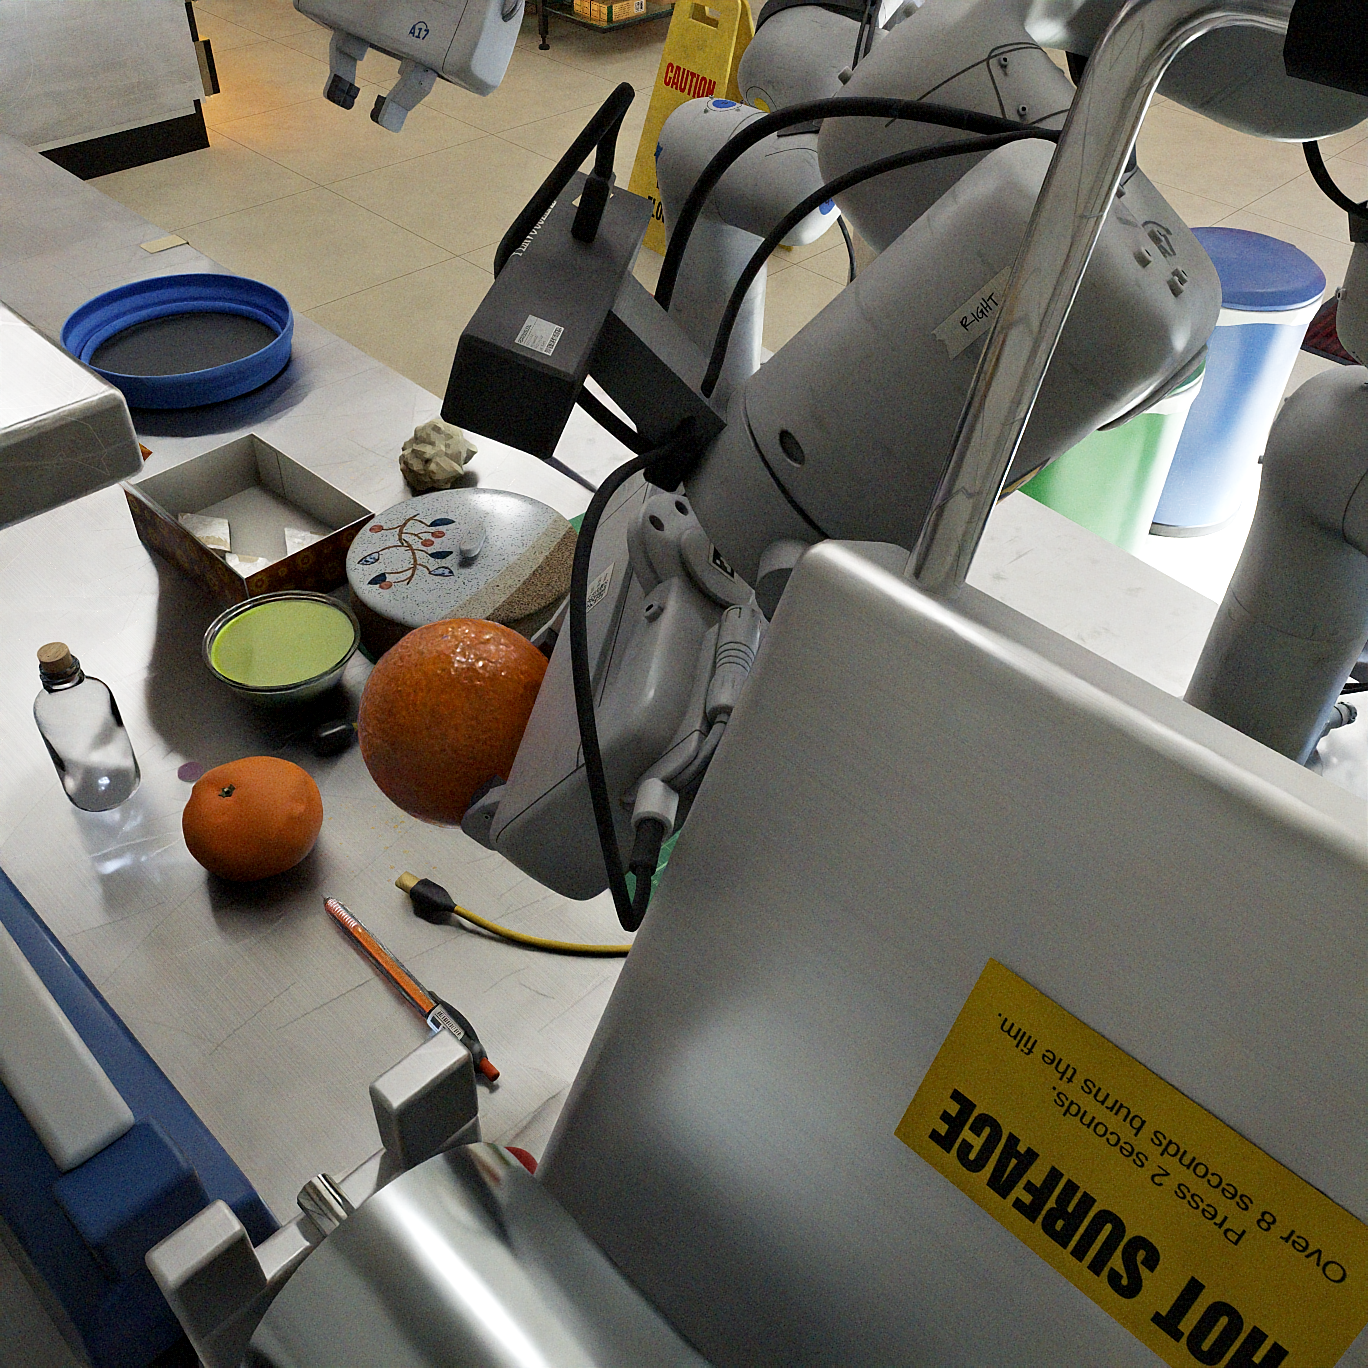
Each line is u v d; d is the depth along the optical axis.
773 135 1.069
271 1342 0.274
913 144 0.379
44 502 0.282
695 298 1.184
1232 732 0.272
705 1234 0.328
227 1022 0.613
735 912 0.316
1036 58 0.382
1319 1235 0.239
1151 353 0.323
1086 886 0.262
